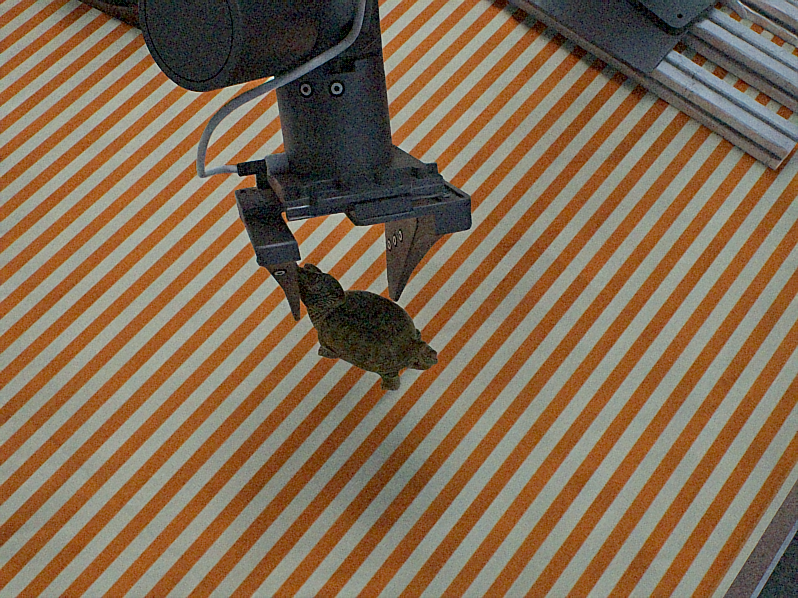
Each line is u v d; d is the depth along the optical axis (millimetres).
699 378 648
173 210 696
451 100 747
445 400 636
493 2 793
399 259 481
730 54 749
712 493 613
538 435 627
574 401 638
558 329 662
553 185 714
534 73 761
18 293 664
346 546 592
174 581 580
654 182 718
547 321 664
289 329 657
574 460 620
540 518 603
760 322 668
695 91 720
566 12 744
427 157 723
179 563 585
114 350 646
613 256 689
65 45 762
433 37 775
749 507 610
